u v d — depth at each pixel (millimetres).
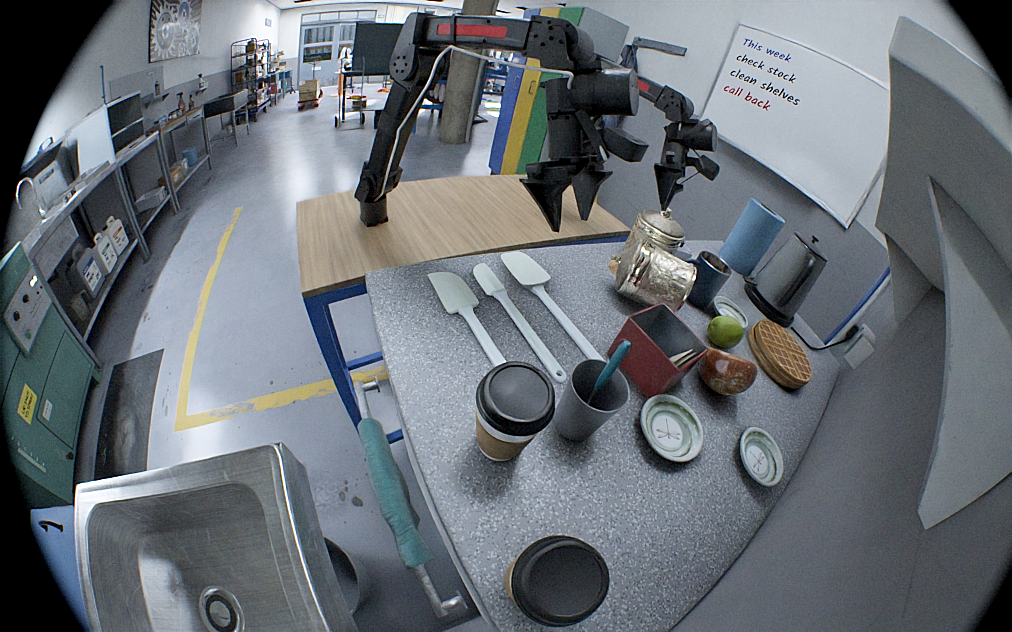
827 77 744
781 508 309
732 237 796
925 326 255
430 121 4523
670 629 217
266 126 3656
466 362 387
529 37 280
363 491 980
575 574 165
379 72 3589
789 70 899
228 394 1008
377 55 3351
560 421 340
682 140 548
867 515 139
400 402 329
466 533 256
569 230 803
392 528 319
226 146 2899
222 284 1369
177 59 1142
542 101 2037
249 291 1402
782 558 201
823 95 815
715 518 310
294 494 276
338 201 674
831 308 1158
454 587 840
